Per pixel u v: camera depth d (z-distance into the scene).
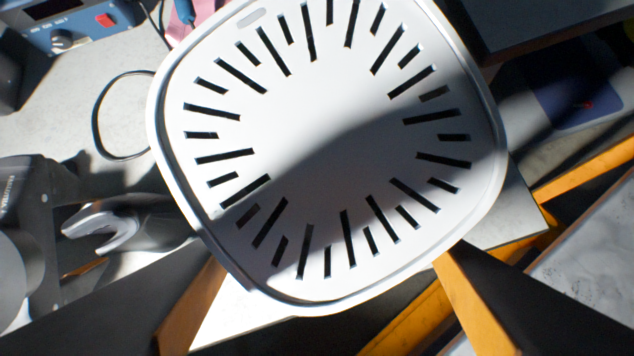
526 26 0.452
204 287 0.100
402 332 0.991
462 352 0.419
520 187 0.398
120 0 0.480
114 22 0.489
